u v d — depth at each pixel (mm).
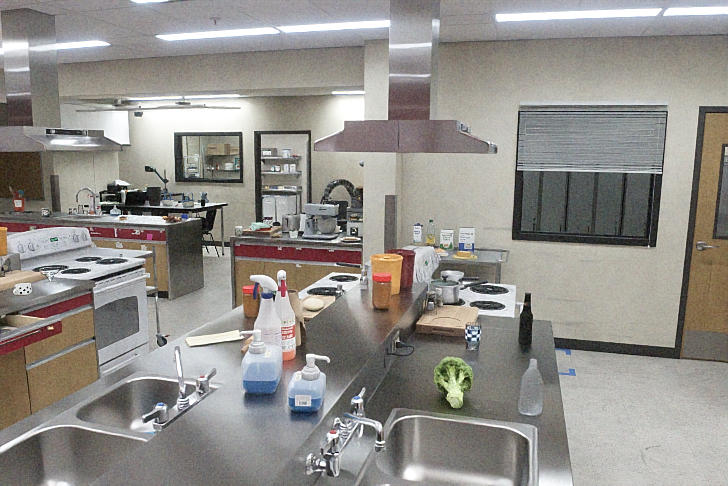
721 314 4695
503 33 4567
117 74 5993
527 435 1659
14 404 3077
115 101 10744
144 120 10625
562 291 5042
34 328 2835
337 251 5346
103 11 3903
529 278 5107
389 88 3140
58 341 3371
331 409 1514
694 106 4505
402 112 3141
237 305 5751
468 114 5030
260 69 5521
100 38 4831
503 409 1836
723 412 3802
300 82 5426
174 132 10467
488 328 2705
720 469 3091
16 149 3647
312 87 5436
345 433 1420
